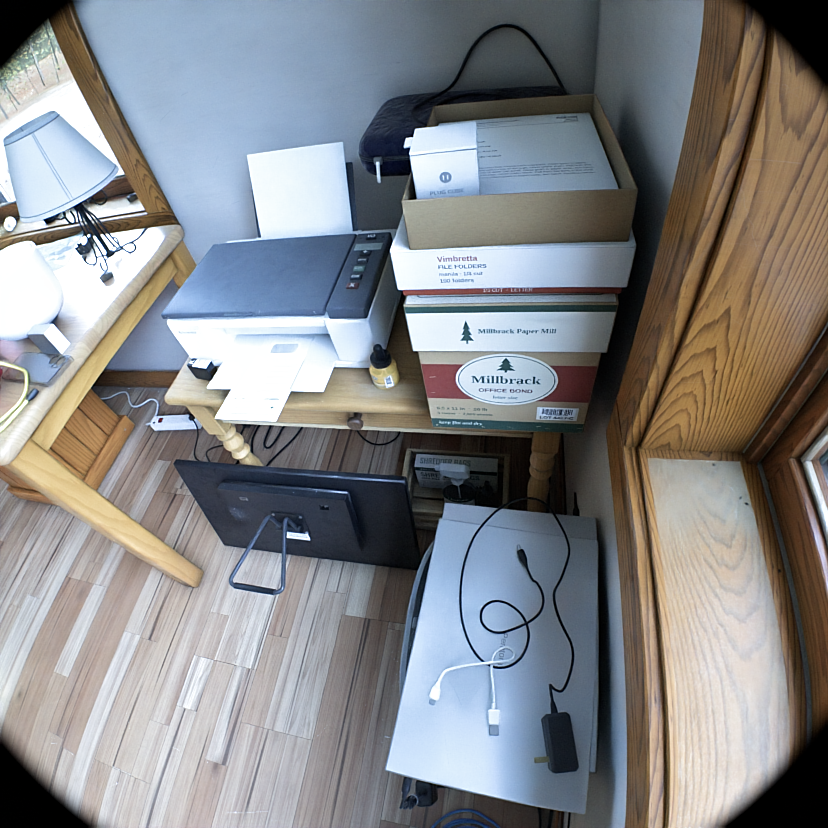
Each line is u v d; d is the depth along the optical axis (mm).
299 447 1577
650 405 462
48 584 1378
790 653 356
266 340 931
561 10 728
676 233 352
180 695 1116
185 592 1302
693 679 363
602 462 736
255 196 959
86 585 1359
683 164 329
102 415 1637
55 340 863
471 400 679
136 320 1077
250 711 1073
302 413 914
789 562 402
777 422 418
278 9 794
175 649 1197
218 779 978
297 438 1604
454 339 580
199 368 886
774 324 350
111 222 1242
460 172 447
